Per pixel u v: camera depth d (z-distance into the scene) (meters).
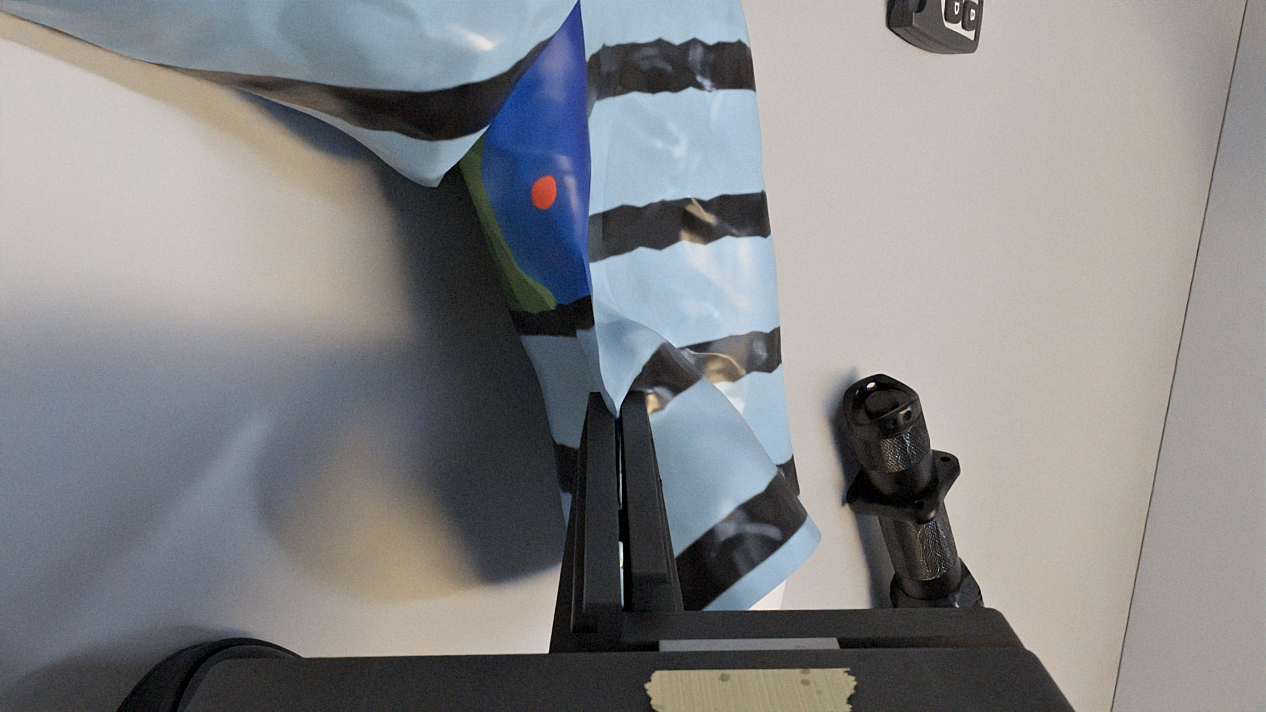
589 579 0.142
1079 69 0.570
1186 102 0.769
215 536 0.201
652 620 0.143
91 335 0.178
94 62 0.173
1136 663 0.827
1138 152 0.685
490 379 0.253
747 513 0.214
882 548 0.447
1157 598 0.828
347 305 0.218
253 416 0.204
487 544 0.259
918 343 0.449
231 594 0.206
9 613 0.174
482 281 0.247
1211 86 0.826
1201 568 0.816
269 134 0.199
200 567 0.200
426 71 0.167
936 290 0.457
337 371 0.218
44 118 0.169
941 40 0.399
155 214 0.184
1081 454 0.672
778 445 0.291
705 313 0.274
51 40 0.168
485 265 0.247
